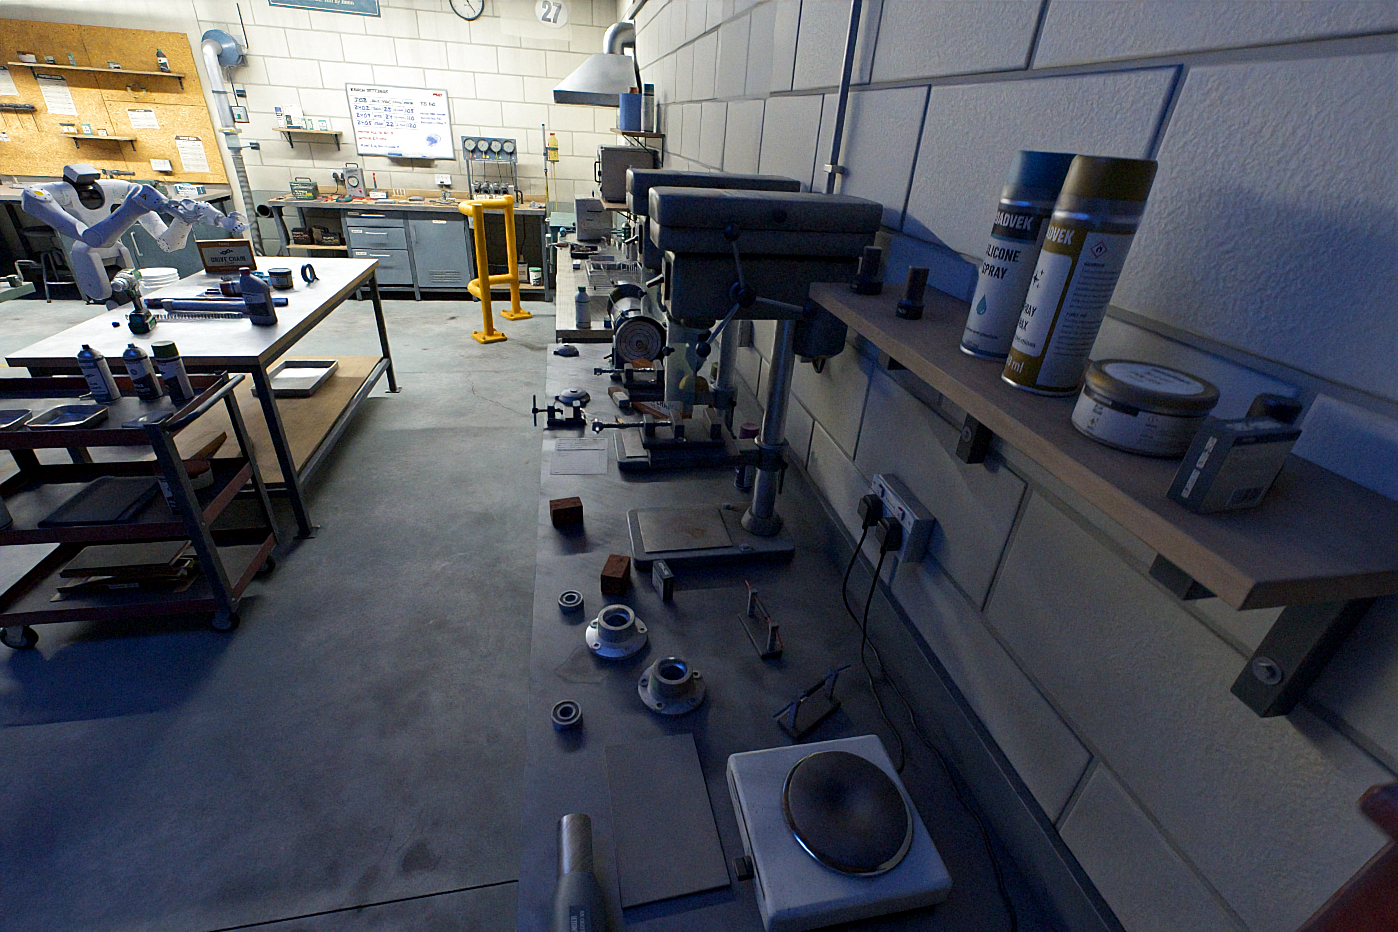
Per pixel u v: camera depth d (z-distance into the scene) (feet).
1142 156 1.991
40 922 4.719
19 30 16.764
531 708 3.185
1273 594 1.122
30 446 5.819
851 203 3.356
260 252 19.105
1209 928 1.881
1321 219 1.527
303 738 6.200
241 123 18.738
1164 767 2.010
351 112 19.081
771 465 4.235
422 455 11.345
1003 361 2.108
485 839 5.444
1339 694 1.533
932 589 3.291
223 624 7.261
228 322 8.653
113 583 7.140
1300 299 1.579
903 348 2.228
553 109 20.099
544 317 19.446
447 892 5.065
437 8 18.307
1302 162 1.561
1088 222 1.634
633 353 6.635
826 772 2.700
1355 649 1.498
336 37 18.189
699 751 3.023
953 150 2.949
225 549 7.926
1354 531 1.270
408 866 5.215
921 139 3.232
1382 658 1.448
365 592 8.094
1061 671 2.426
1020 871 2.602
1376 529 1.282
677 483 5.250
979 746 2.839
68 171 9.760
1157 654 2.017
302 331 9.134
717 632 3.738
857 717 3.252
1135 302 2.036
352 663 7.061
